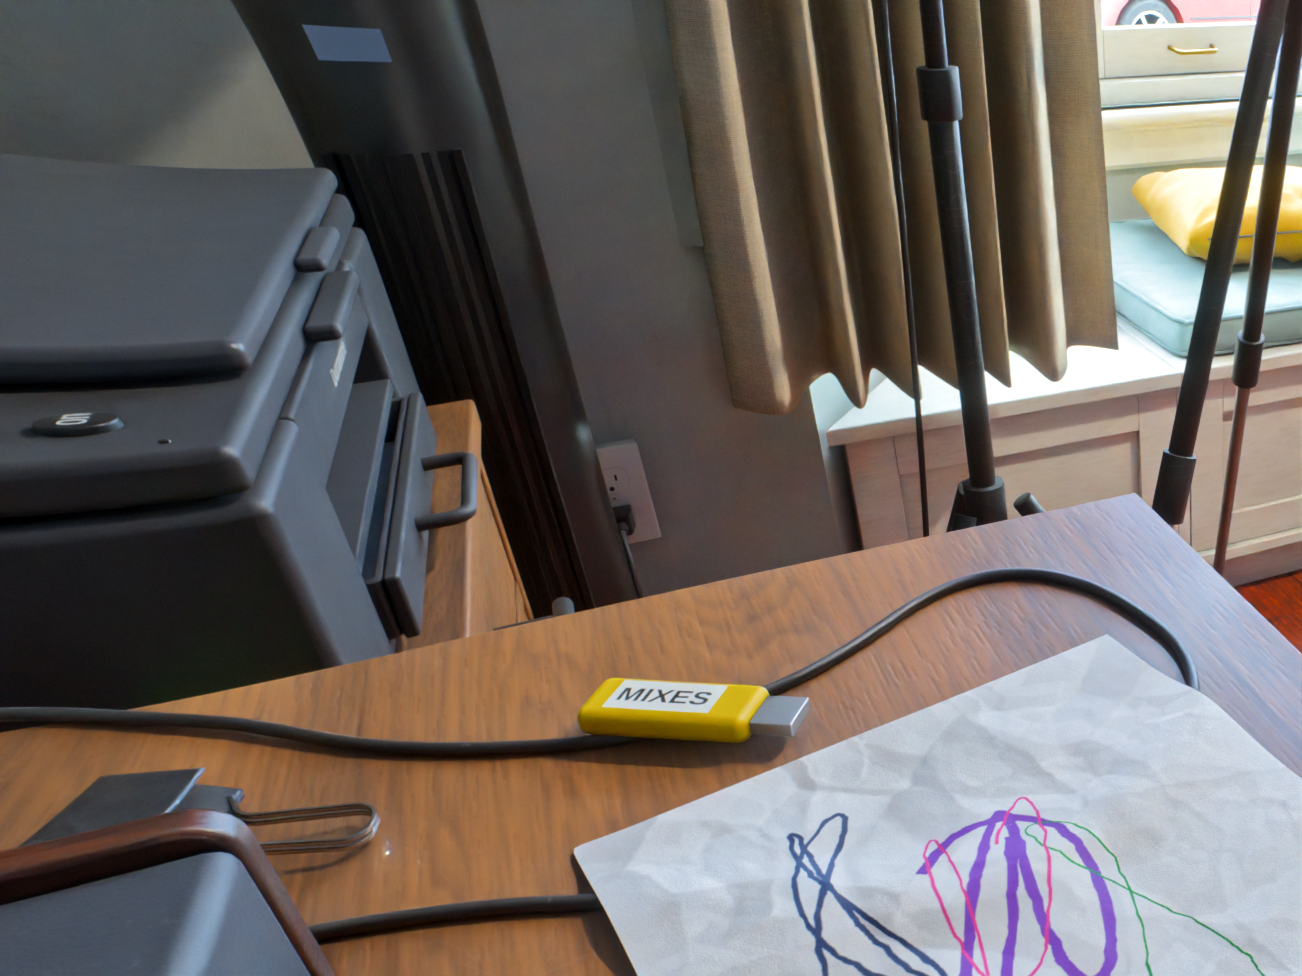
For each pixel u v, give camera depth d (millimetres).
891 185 1132
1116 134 1974
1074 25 1219
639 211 1175
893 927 254
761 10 1109
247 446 413
